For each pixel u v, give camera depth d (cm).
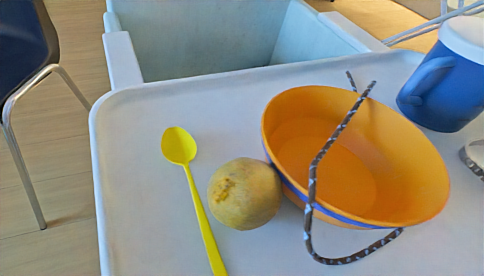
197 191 20.8
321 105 25.2
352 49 40.5
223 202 16.9
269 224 20.3
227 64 58.1
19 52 84.1
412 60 36.1
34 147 116.0
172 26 48.6
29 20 84.9
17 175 106.5
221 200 16.9
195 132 26.2
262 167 17.8
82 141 119.3
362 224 16.4
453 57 23.9
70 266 85.5
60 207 98.4
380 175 22.6
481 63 22.3
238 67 59.5
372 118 23.7
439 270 18.7
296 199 18.9
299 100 24.8
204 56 55.0
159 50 51.3
